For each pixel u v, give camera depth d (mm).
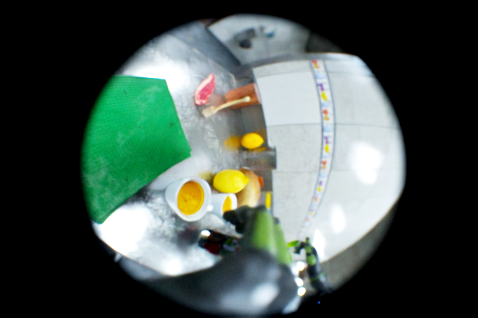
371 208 335
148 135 90
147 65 56
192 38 636
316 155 395
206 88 179
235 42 1379
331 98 249
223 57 1598
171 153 127
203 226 183
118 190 54
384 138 181
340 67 153
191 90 153
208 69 184
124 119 57
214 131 238
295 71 249
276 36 1111
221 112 263
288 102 335
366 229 407
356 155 299
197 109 178
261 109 369
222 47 1472
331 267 1029
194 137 179
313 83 250
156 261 69
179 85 123
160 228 98
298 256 1068
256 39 1288
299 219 623
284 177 511
